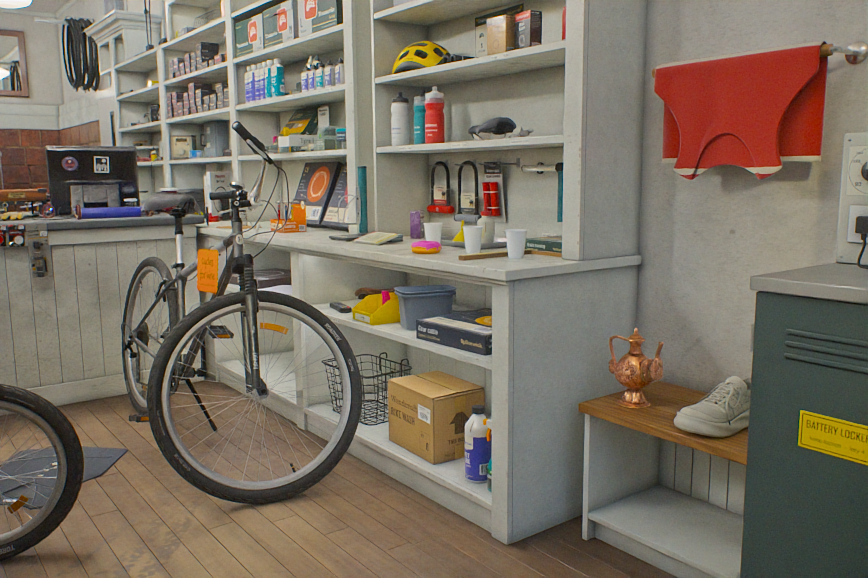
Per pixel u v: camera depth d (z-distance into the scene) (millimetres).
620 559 2103
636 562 2086
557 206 2561
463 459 2587
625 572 2034
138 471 2764
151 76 6069
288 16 3581
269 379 3628
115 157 3892
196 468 2416
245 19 4119
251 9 3872
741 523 2122
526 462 2196
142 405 3389
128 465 2823
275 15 3691
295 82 4118
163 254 3794
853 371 1422
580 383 2302
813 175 1939
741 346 2149
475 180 2928
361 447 2844
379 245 2786
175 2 4844
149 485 2638
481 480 2380
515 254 2306
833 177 1900
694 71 2039
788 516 1556
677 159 2104
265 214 4347
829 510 1486
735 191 2117
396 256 2444
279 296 2652
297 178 4210
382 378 3433
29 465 2802
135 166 3946
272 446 3008
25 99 8481
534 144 2349
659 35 2264
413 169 3179
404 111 2965
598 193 2252
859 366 1413
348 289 3268
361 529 2296
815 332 1473
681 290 2290
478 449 2364
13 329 3423
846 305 1421
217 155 4912
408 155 3155
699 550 1973
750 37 2038
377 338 3391
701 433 1848
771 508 1584
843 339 1428
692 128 2059
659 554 2046
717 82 1988
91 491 2592
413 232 3044
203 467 2427
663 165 2298
